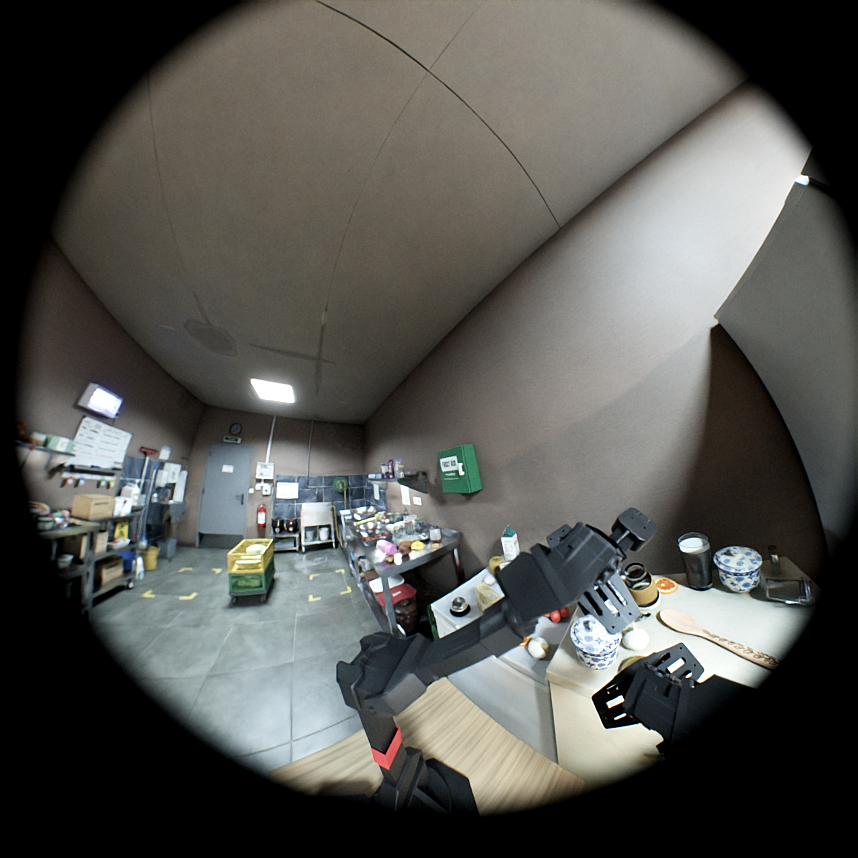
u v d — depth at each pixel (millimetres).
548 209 817
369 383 2532
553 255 975
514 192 736
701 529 219
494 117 383
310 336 1492
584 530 112
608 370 676
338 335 1580
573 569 91
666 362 465
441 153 539
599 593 101
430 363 2048
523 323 1130
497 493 1036
